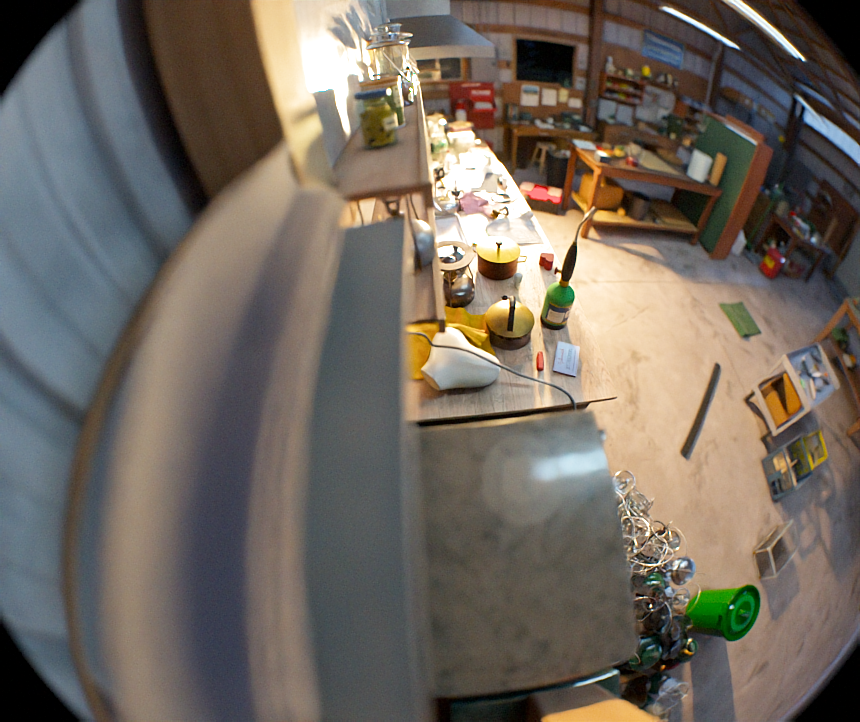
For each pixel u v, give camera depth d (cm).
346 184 44.7
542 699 28.8
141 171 20.9
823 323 207.5
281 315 20.3
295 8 23.8
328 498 19.3
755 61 143.4
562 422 50.5
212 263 16.7
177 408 12.8
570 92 322.2
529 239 135.4
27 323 9.3
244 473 14.1
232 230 18.6
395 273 31.6
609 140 341.7
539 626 32.3
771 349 198.2
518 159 393.9
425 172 43.2
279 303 20.7
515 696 32.6
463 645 31.8
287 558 13.1
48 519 8.4
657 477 158.3
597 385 91.5
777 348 197.8
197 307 15.3
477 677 28.4
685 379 194.2
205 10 10.5
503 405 90.7
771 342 202.7
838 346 155.7
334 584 15.9
